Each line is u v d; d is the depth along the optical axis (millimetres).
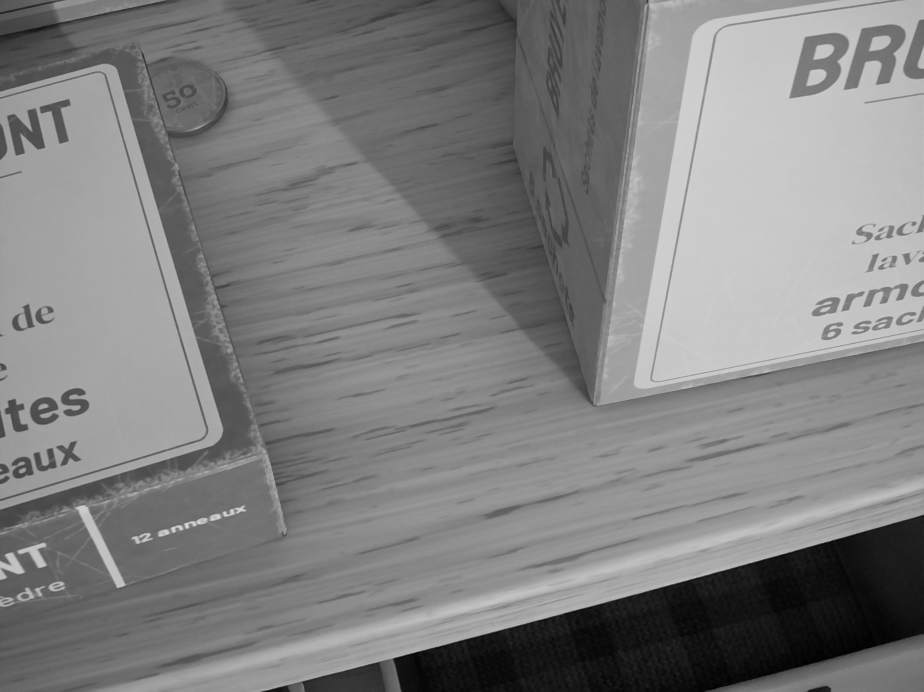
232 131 385
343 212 371
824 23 247
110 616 313
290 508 327
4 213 321
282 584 318
